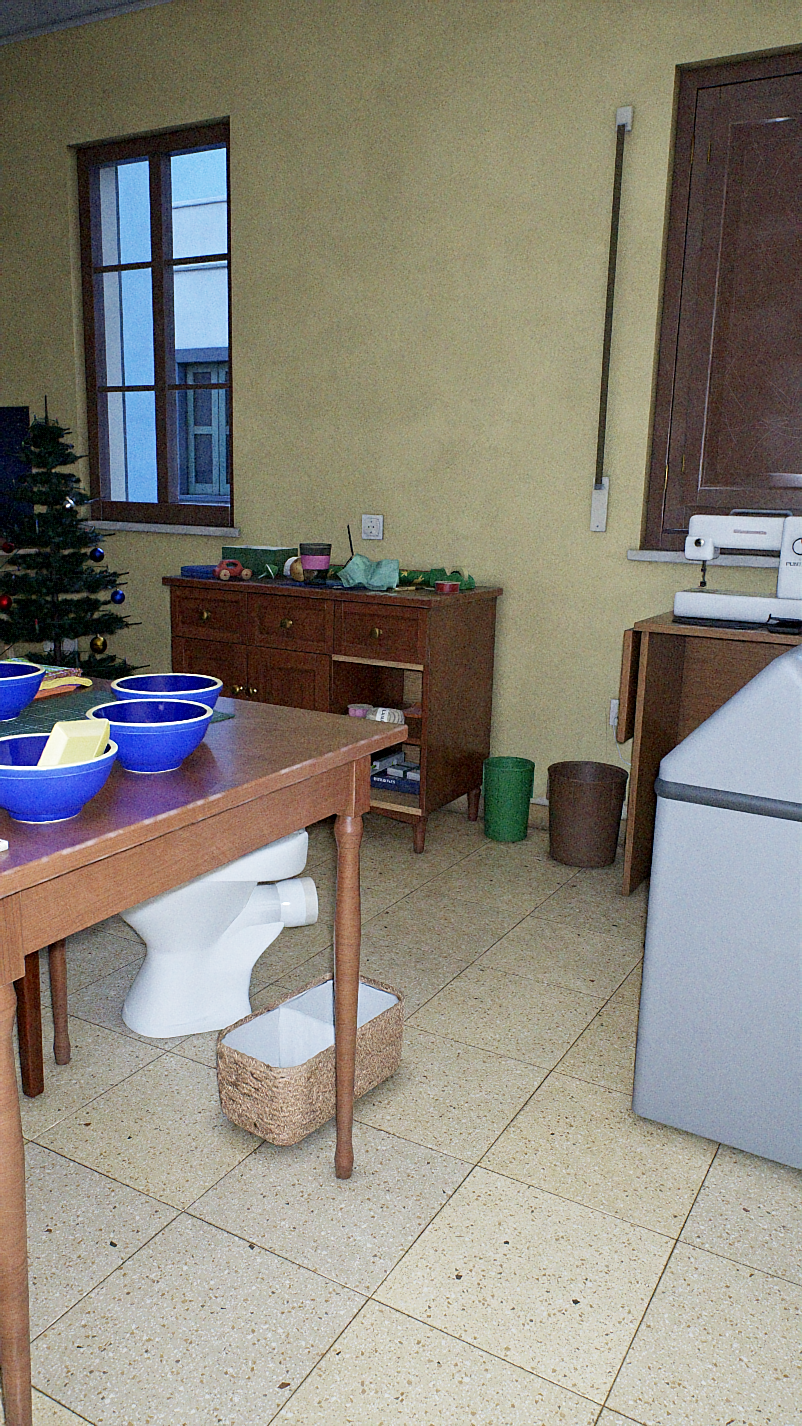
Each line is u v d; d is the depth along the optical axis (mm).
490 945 2522
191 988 2092
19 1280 1053
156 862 1158
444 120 3152
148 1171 1661
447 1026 2135
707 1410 1256
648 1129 1808
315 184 3404
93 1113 1809
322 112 3346
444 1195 1624
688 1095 1765
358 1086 1832
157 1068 1954
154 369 3930
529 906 2766
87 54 3762
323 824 3390
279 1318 1376
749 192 2808
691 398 2975
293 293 3517
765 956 1654
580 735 3289
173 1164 1680
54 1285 1422
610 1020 2178
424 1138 1765
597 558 3159
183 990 2083
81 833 1018
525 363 3162
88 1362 1300
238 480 3768
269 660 3240
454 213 3189
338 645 3102
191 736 1224
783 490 2898
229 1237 1521
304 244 3463
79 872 1058
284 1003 1908
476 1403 1256
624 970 2409
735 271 2860
